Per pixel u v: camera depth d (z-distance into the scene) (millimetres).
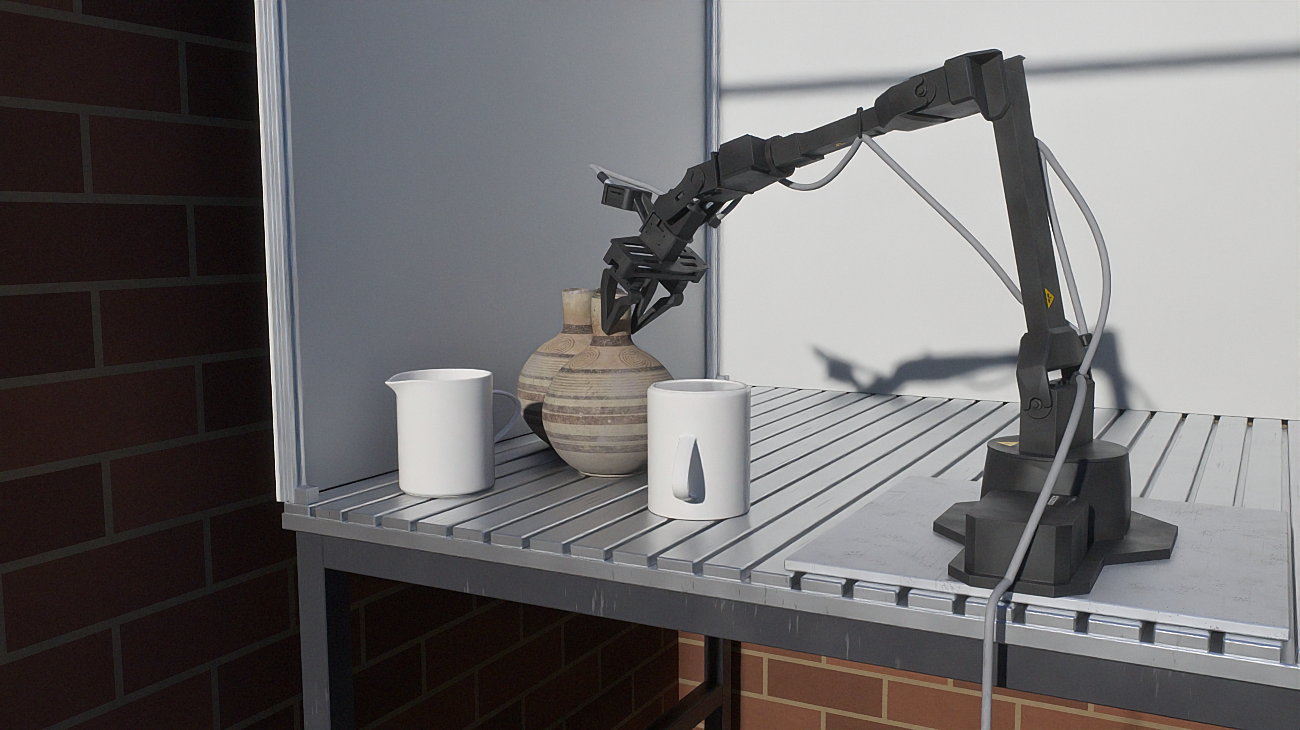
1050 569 897
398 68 1397
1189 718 856
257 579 1356
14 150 1070
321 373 1309
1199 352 1811
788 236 2112
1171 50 1785
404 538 1185
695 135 2109
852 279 2063
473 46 1523
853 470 1416
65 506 1134
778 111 2096
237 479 1322
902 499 1215
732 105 2137
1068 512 935
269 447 1362
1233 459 1466
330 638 1273
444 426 1267
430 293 1471
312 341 1295
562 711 1970
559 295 1736
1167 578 938
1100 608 880
